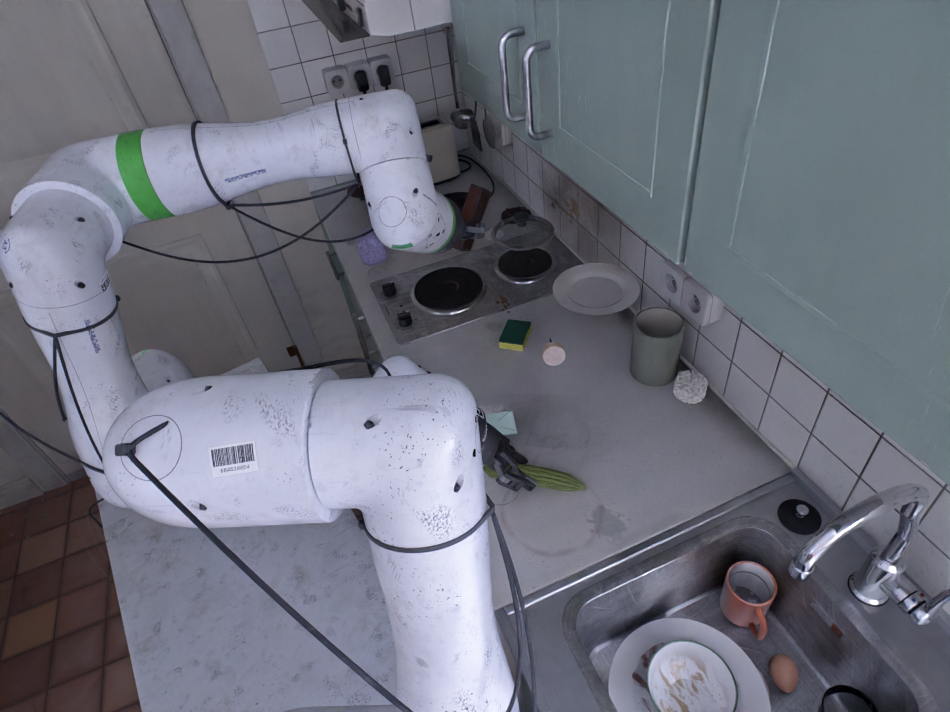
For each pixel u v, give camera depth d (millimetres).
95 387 831
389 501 452
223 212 2016
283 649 946
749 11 441
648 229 667
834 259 446
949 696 811
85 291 746
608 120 668
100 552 2165
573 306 1329
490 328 1454
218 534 1112
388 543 471
